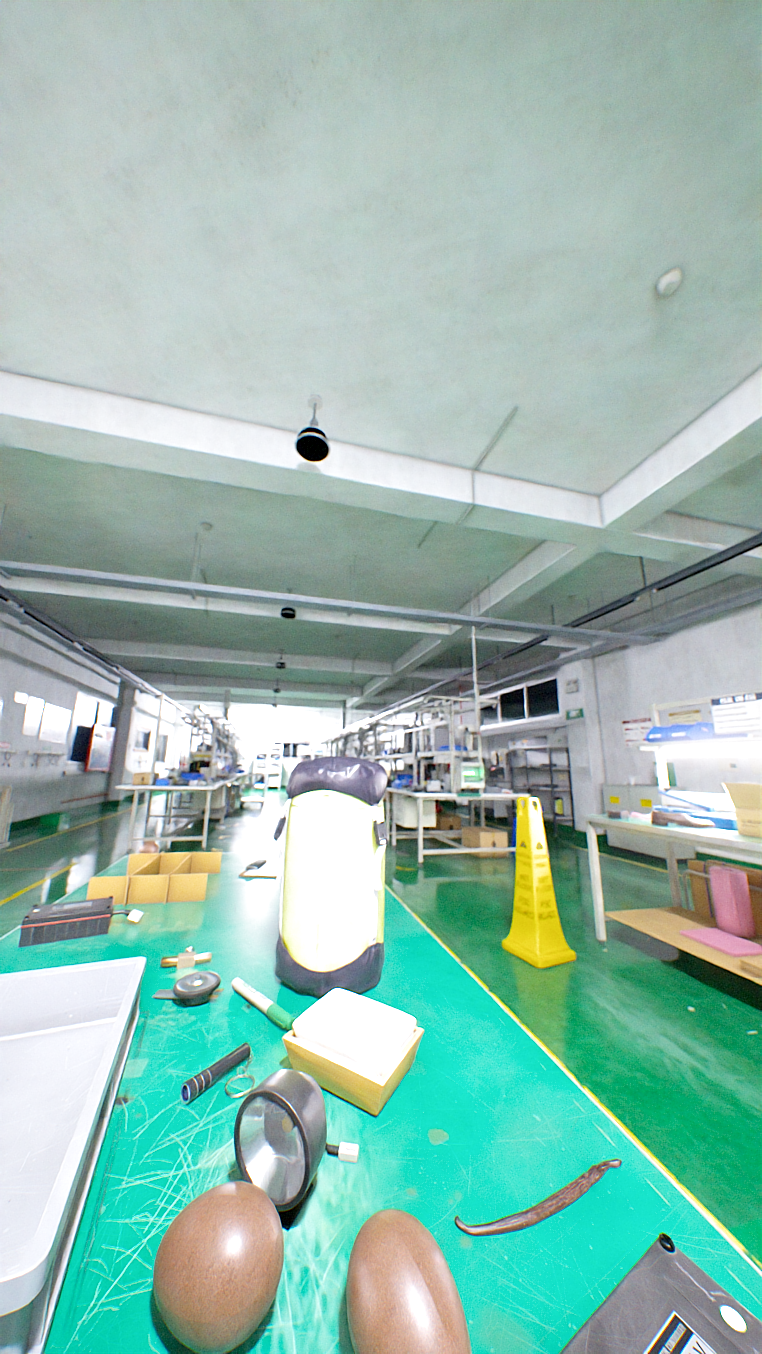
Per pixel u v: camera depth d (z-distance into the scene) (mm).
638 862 4948
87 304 2097
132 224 1780
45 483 3466
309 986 563
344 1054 397
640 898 3546
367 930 595
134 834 6113
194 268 1934
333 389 2542
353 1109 385
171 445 2637
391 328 2181
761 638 4498
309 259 1890
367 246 1839
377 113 1463
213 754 7540
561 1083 422
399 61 1354
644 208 1695
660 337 2197
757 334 2172
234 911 891
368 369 2409
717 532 3768
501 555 4479
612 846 5731
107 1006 497
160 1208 296
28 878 3754
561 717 7492
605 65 1354
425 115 1465
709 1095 1395
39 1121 356
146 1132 356
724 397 2536
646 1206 304
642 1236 285
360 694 11965
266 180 1637
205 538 4264
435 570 4852
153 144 1548
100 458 2760
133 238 1828
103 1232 280
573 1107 392
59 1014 480
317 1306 244
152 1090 402
